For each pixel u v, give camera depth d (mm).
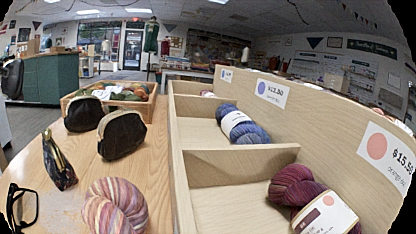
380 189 81
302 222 123
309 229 111
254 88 392
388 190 67
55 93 1746
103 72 6146
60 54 1620
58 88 1737
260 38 7567
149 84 668
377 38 1823
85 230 115
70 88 2080
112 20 6167
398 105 1464
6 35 1625
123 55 7079
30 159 170
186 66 2290
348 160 142
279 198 172
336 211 103
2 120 639
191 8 4875
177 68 2268
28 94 1556
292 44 5308
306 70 4666
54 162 140
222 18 5637
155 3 4501
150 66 7605
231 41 7604
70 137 272
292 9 3133
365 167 113
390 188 65
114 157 234
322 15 2713
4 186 81
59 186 147
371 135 111
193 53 7534
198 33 7257
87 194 121
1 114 620
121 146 244
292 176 168
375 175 95
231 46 7682
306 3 2509
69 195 149
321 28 3561
